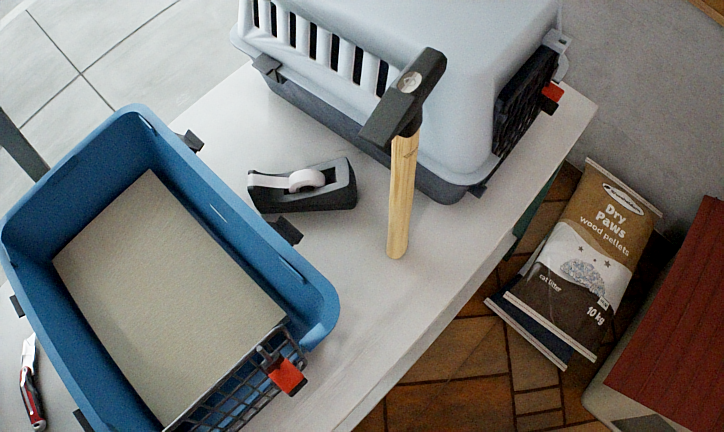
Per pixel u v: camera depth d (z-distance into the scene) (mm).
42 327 549
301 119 852
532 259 1343
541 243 1373
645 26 974
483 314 1381
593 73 1212
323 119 812
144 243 717
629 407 970
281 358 478
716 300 908
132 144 754
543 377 1278
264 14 682
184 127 860
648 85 1086
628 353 946
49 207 684
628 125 1233
